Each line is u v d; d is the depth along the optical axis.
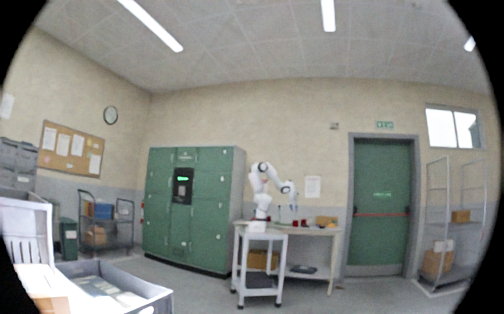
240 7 2.037
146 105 4.327
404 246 2.697
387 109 2.943
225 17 2.211
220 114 3.797
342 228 2.904
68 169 2.633
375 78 3.065
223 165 3.068
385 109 2.953
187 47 2.813
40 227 0.502
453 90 2.538
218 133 3.746
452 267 1.957
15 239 0.390
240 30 2.443
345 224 2.894
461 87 2.432
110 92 3.377
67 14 1.679
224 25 2.356
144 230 3.326
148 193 3.405
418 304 1.560
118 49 2.702
